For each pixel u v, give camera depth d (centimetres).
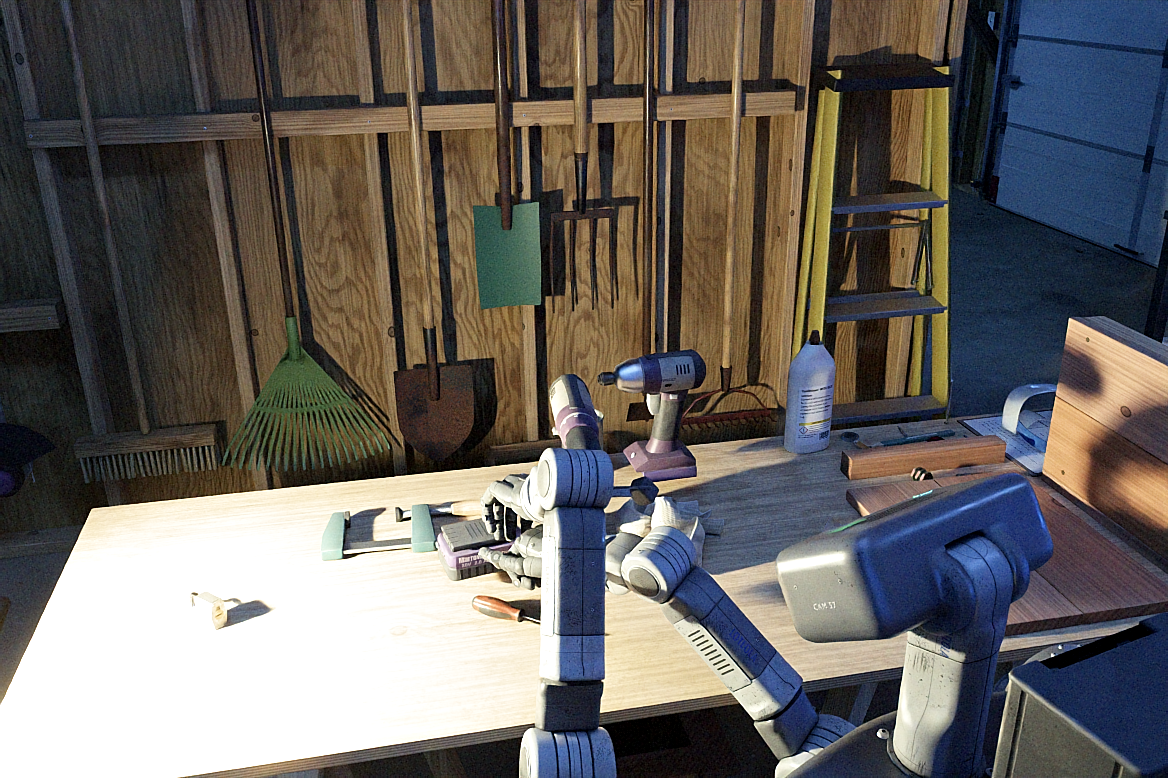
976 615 67.4
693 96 284.3
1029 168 649.9
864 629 66.1
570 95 291.3
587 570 105.7
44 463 299.4
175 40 265.4
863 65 294.3
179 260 286.0
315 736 116.5
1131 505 150.2
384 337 297.1
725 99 286.4
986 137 681.7
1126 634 62.5
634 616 136.9
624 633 133.5
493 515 128.6
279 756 113.7
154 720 119.3
